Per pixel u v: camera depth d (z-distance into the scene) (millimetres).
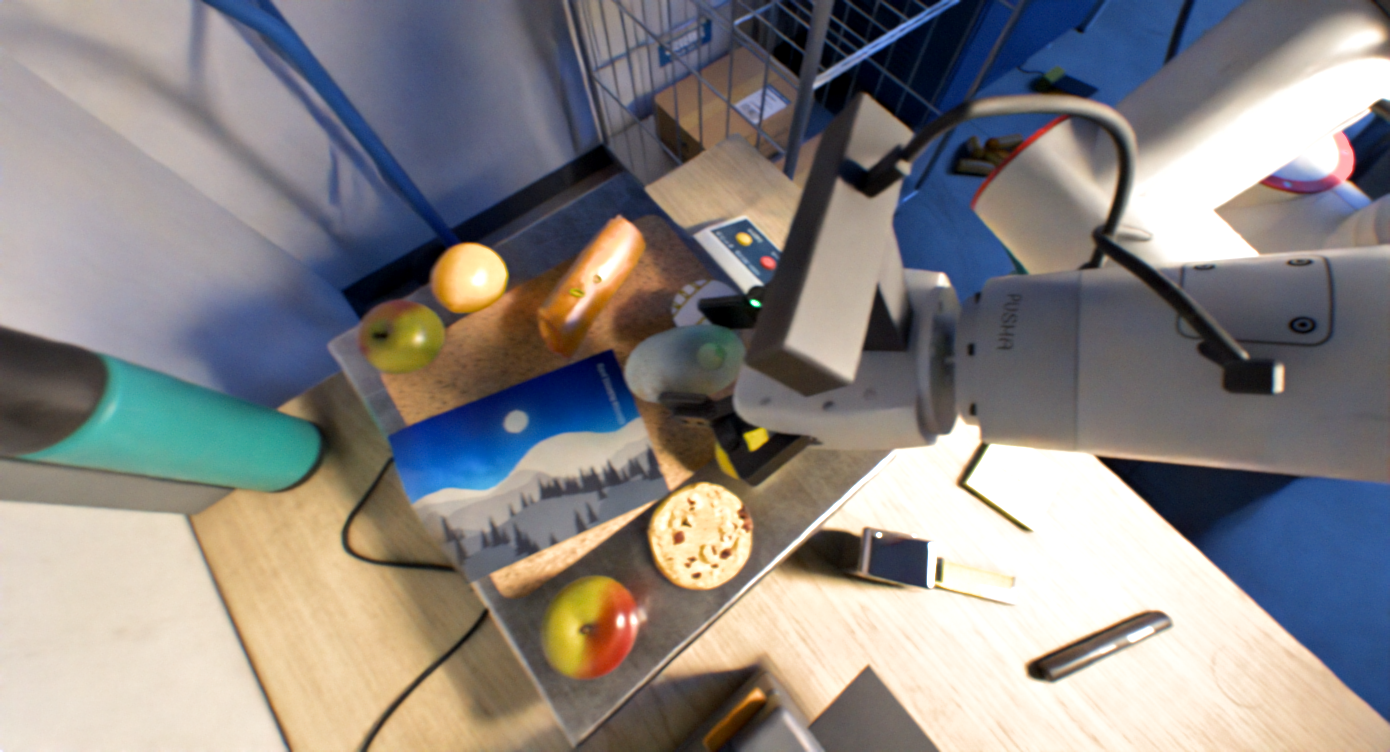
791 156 878
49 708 310
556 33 1308
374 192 1311
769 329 163
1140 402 170
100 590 380
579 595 344
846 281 168
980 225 1733
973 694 438
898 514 493
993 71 1766
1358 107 213
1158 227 240
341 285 1456
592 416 434
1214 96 223
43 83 802
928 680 441
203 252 887
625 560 396
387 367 416
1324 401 144
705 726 404
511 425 429
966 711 433
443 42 1151
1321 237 396
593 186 1753
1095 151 254
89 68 835
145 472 364
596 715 357
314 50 1009
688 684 435
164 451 357
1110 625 461
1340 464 151
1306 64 207
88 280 591
